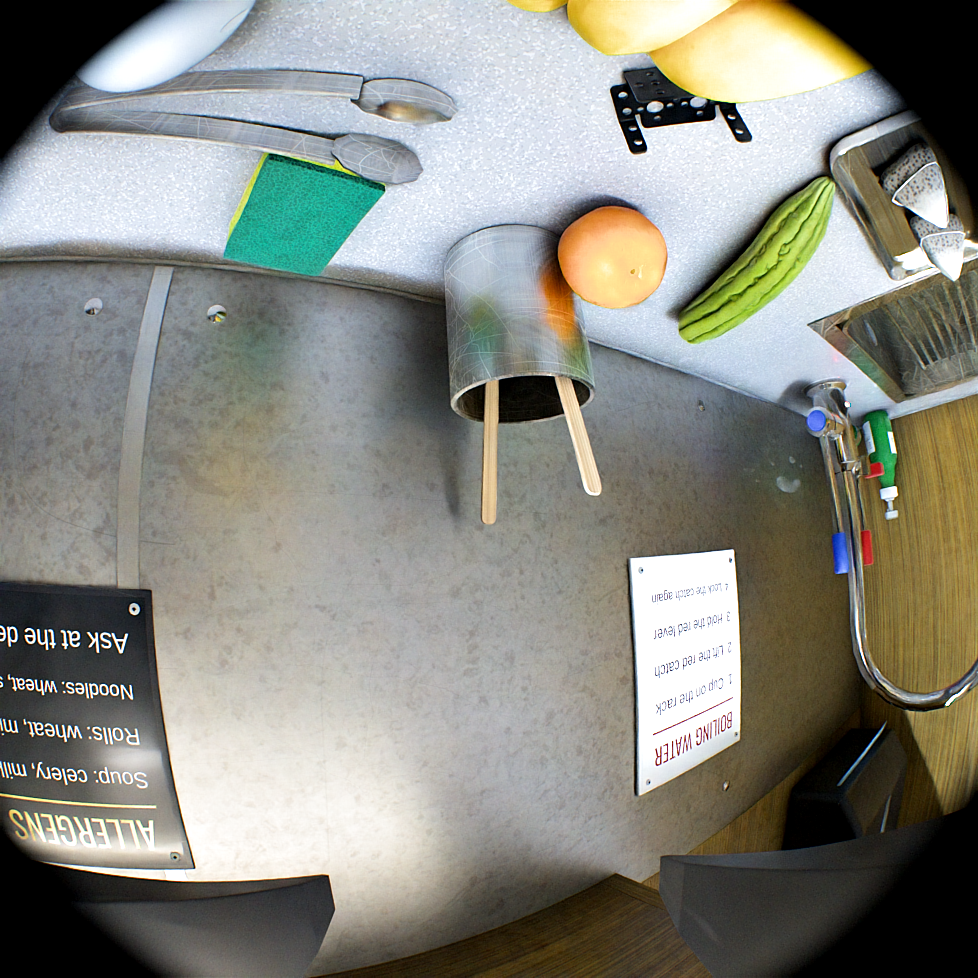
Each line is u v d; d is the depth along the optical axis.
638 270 0.238
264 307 0.280
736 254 0.285
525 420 0.321
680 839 0.377
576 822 0.324
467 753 0.294
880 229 0.222
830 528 0.639
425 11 0.123
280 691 0.247
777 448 0.573
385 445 0.306
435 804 0.276
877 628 0.654
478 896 0.273
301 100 0.160
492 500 0.312
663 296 0.345
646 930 0.242
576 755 0.335
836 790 0.442
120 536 0.216
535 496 0.356
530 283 0.255
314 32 0.125
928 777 0.499
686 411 0.473
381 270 0.301
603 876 0.326
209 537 0.244
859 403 0.583
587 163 0.214
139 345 0.235
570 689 0.342
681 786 0.386
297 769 0.241
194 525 0.241
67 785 0.167
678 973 0.186
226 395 0.261
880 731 0.539
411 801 0.269
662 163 0.210
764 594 0.498
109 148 0.150
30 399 0.197
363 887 0.239
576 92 0.168
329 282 0.303
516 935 0.260
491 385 0.312
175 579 0.230
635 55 0.143
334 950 0.216
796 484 0.589
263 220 0.206
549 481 0.365
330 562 0.276
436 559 0.310
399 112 0.151
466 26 0.132
